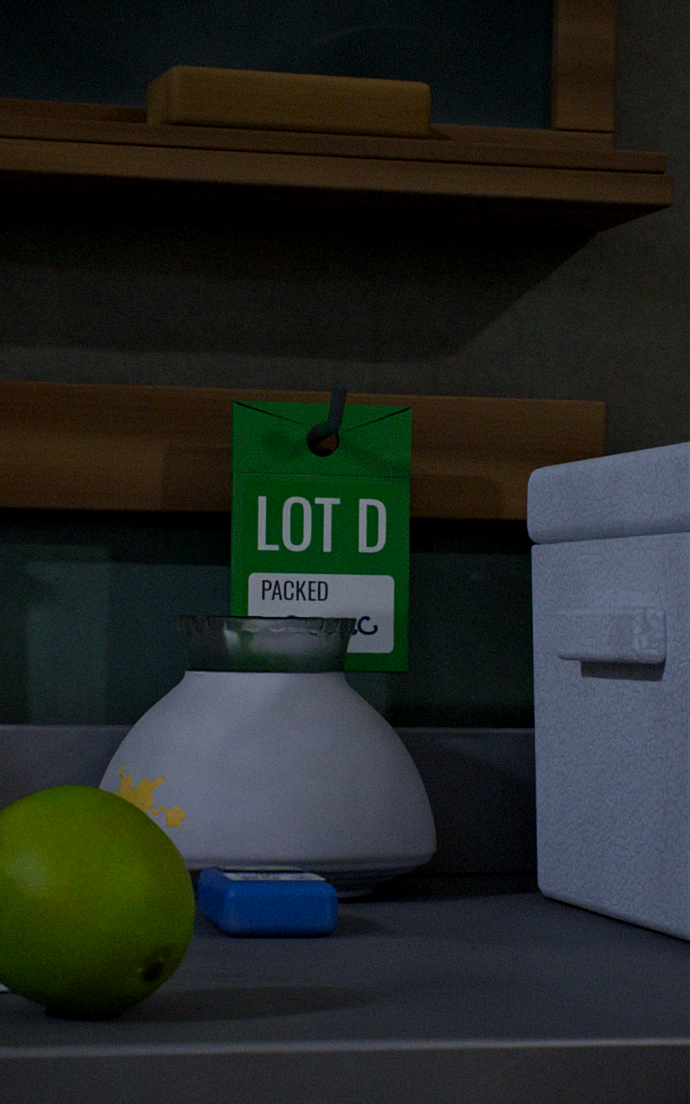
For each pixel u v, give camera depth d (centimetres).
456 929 124.7
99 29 150.0
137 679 152.0
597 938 122.0
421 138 147.3
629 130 158.8
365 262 155.3
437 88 154.1
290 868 125.6
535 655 139.8
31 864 92.5
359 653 148.6
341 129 146.2
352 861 134.6
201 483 150.5
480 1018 96.0
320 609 148.2
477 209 150.1
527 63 155.2
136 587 152.1
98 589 151.6
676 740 120.7
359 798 135.3
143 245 152.6
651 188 147.9
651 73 159.2
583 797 132.7
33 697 150.7
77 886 92.0
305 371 154.4
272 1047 89.8
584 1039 92.2
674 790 121.0
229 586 153.2
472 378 156.5
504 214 151.7
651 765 123.7
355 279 155.1
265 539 147.7
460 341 156.4
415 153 145.1
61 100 149.5
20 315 151.0
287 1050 89.9
